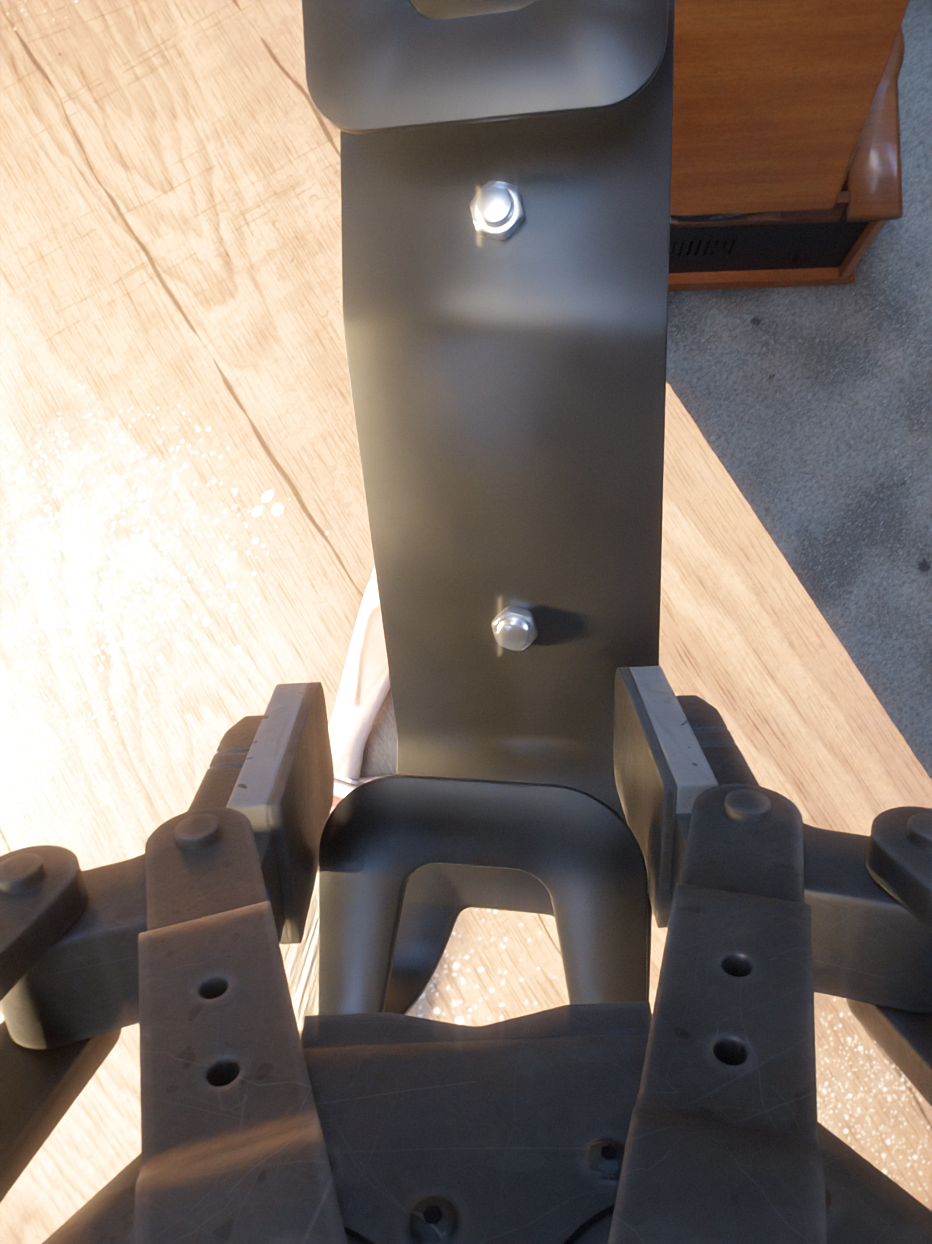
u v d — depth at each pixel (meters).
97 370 0.545
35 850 0.103
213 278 0.542
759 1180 0.055
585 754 0.166
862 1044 0.474
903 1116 0.469
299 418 0.530
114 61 0.560
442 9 0.129
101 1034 0.104
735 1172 0.056
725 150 1.099
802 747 0.489
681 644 0.499
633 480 0.141
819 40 0.969
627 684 0.136
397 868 0.130
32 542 0.540
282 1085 0.066
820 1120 0.473
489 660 0.161
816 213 1.213
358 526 0.522
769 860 0.095
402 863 0.130
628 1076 0.072
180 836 0.101
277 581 0.524
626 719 0.136
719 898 0.082
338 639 0.517
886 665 1.334
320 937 0.135
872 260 1.384
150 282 0.546
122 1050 0.510
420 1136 0.068
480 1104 0.071
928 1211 0.063
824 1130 0.069
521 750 0.168
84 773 0.525
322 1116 0.070
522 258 0.132
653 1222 0.053
